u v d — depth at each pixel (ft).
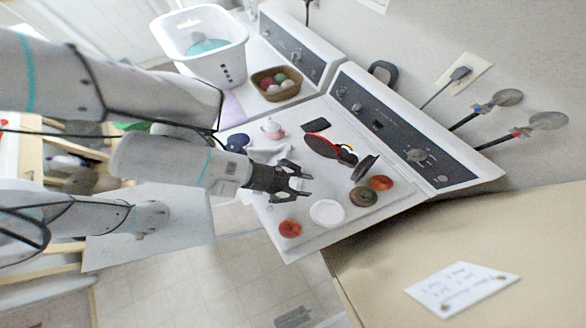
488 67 1.438
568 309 0.537
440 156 1.815
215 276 4.397
